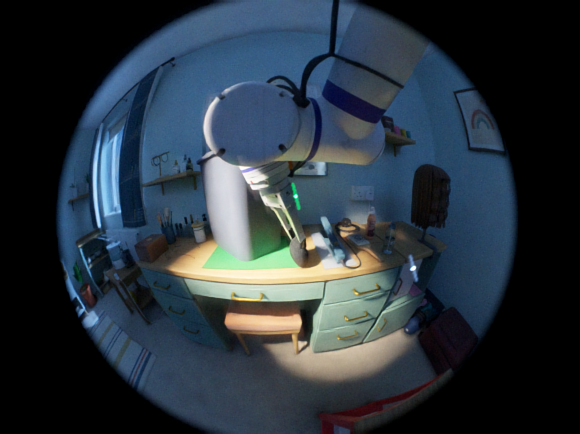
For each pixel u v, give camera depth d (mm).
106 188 796
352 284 437
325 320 492
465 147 362
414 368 273
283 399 332
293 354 673
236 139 122
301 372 530
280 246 604
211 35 302
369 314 503
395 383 245
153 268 412
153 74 342
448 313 408
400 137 574
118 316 469
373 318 526
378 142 169
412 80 516
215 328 552
